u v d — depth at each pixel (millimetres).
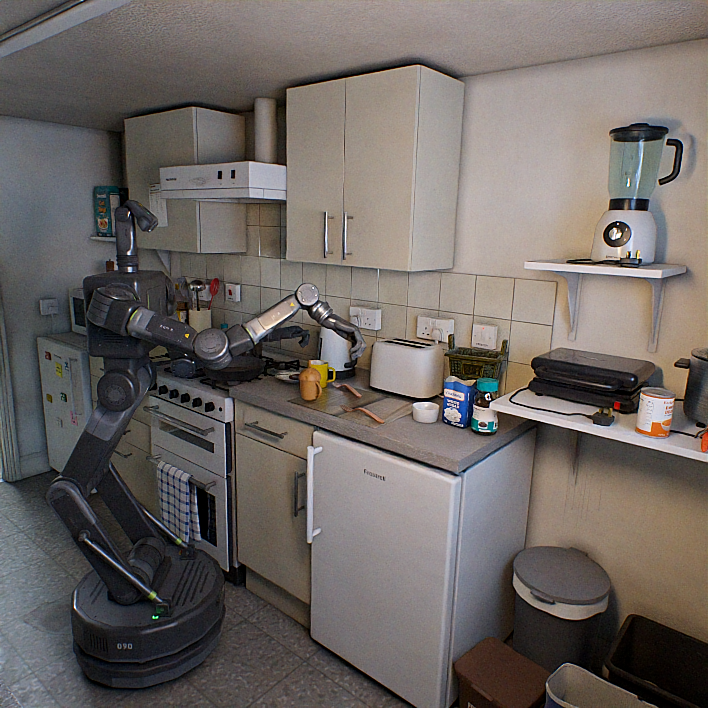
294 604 2217
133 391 1762
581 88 1754
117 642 1797
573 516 1982
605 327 1817
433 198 1959
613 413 1562
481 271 2066
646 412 1382
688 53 1564
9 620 2187
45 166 3197
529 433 1946
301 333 2100
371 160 1940
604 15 1389
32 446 3391
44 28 1508
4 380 3201
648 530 1826
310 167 2125
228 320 3069
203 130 2581
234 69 1973
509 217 1967
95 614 1867
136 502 2108
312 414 1888
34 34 1560
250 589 2396
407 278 2274
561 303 1896
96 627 1815
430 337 2201
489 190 1999
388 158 1894
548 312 1923
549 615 1760
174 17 1480
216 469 2294
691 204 1614
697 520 1729
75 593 1971
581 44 1610
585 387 1610
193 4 1387
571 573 1819
